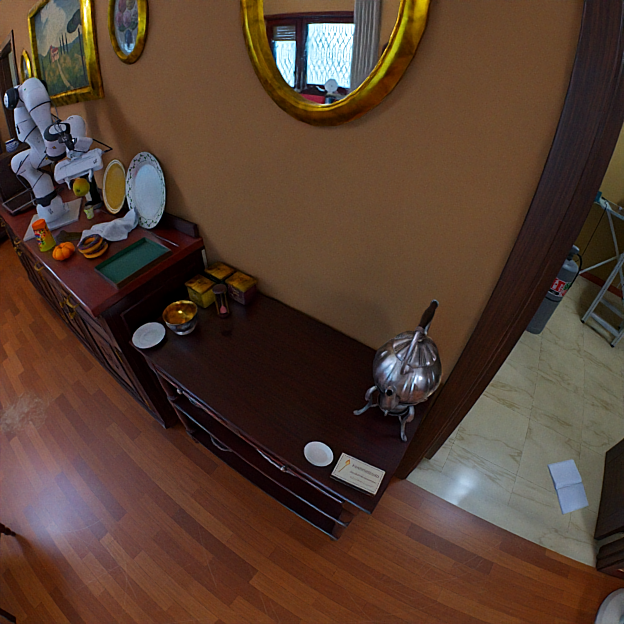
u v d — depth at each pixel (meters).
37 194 1.202
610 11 0.221
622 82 0.362
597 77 0.317
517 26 0.350
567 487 1.353
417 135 0.588
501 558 1.152
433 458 1.532
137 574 1.059
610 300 2.586
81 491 1.279
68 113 1.272
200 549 1.183
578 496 1.311
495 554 1.169
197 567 1.125
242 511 1.323
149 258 1.086
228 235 1.124
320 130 0.699
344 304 1.005
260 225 1.005
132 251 1.119
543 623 0.888
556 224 0.516
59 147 0.950
